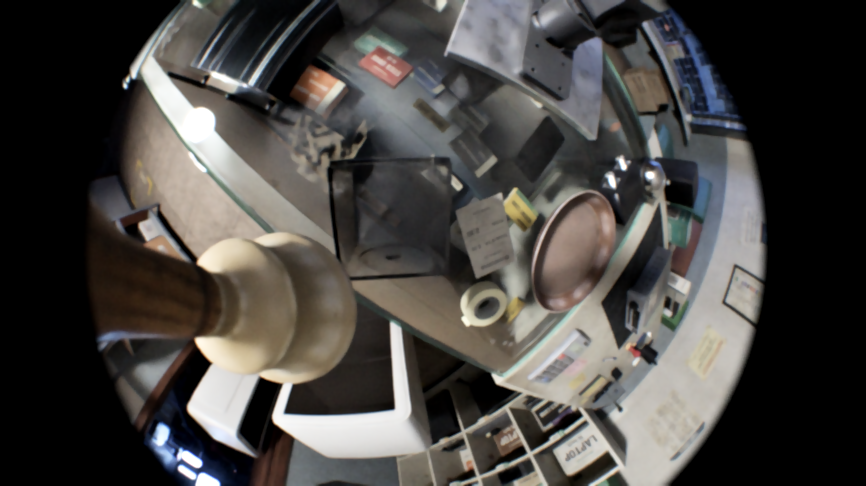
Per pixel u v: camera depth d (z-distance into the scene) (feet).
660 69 1.970
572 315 1.024
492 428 3.472
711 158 1.802
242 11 0.194
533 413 3.663
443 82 1.002
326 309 0.265
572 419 2.777
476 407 4.701
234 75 0.299
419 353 4.999
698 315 1.611
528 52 0.464
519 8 0.410
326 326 0.261
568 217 0.764
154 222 2.225
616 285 1.031
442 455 3.696
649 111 3.296
